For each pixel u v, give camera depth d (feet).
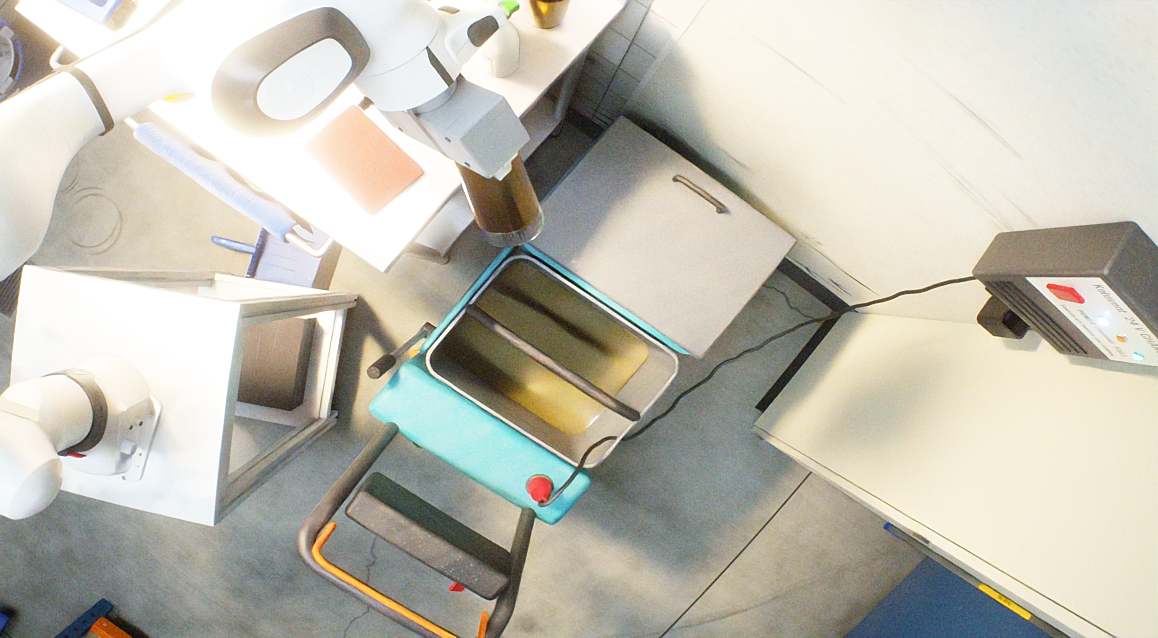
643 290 4.155
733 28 2.879
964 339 4.210
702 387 6.308
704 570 6.387
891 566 6.587
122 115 1.520
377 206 3.073
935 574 6.269
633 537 6.306
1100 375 2.936
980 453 3.353
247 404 5.452
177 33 1.451
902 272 4.328
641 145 4.120
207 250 5.837
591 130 5.882
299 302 4.208
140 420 3.053
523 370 4.911
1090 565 2.279
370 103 1.733
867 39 2.336
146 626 5.883
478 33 1.741
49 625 5.771
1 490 1.928
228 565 5.952
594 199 4.106
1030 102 2.027
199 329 3.181
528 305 4.896
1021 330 3.369
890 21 2.149
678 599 6.376
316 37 1.352
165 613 5.901
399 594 6.119
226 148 3.020
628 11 3.333
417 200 3.118
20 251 1.206
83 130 1.445
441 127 1.789
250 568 5.974
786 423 5.570
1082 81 1.761
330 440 6.010
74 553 5.788
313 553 2.736
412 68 1.619
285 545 6.001
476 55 2.922
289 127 1.470
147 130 3.110
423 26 1.579
